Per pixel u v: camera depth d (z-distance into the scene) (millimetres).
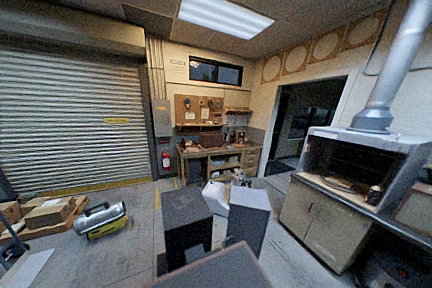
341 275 1342
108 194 2361
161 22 1739
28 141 1880
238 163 2830
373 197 1091
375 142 1011
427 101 1111
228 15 1536
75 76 1851
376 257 1135
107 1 1419
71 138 2057
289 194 1683
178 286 595
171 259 895
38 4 1379
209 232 967
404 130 1228
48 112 1865
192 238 912
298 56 2050
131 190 2499
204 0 1335
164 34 2028
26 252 1349
